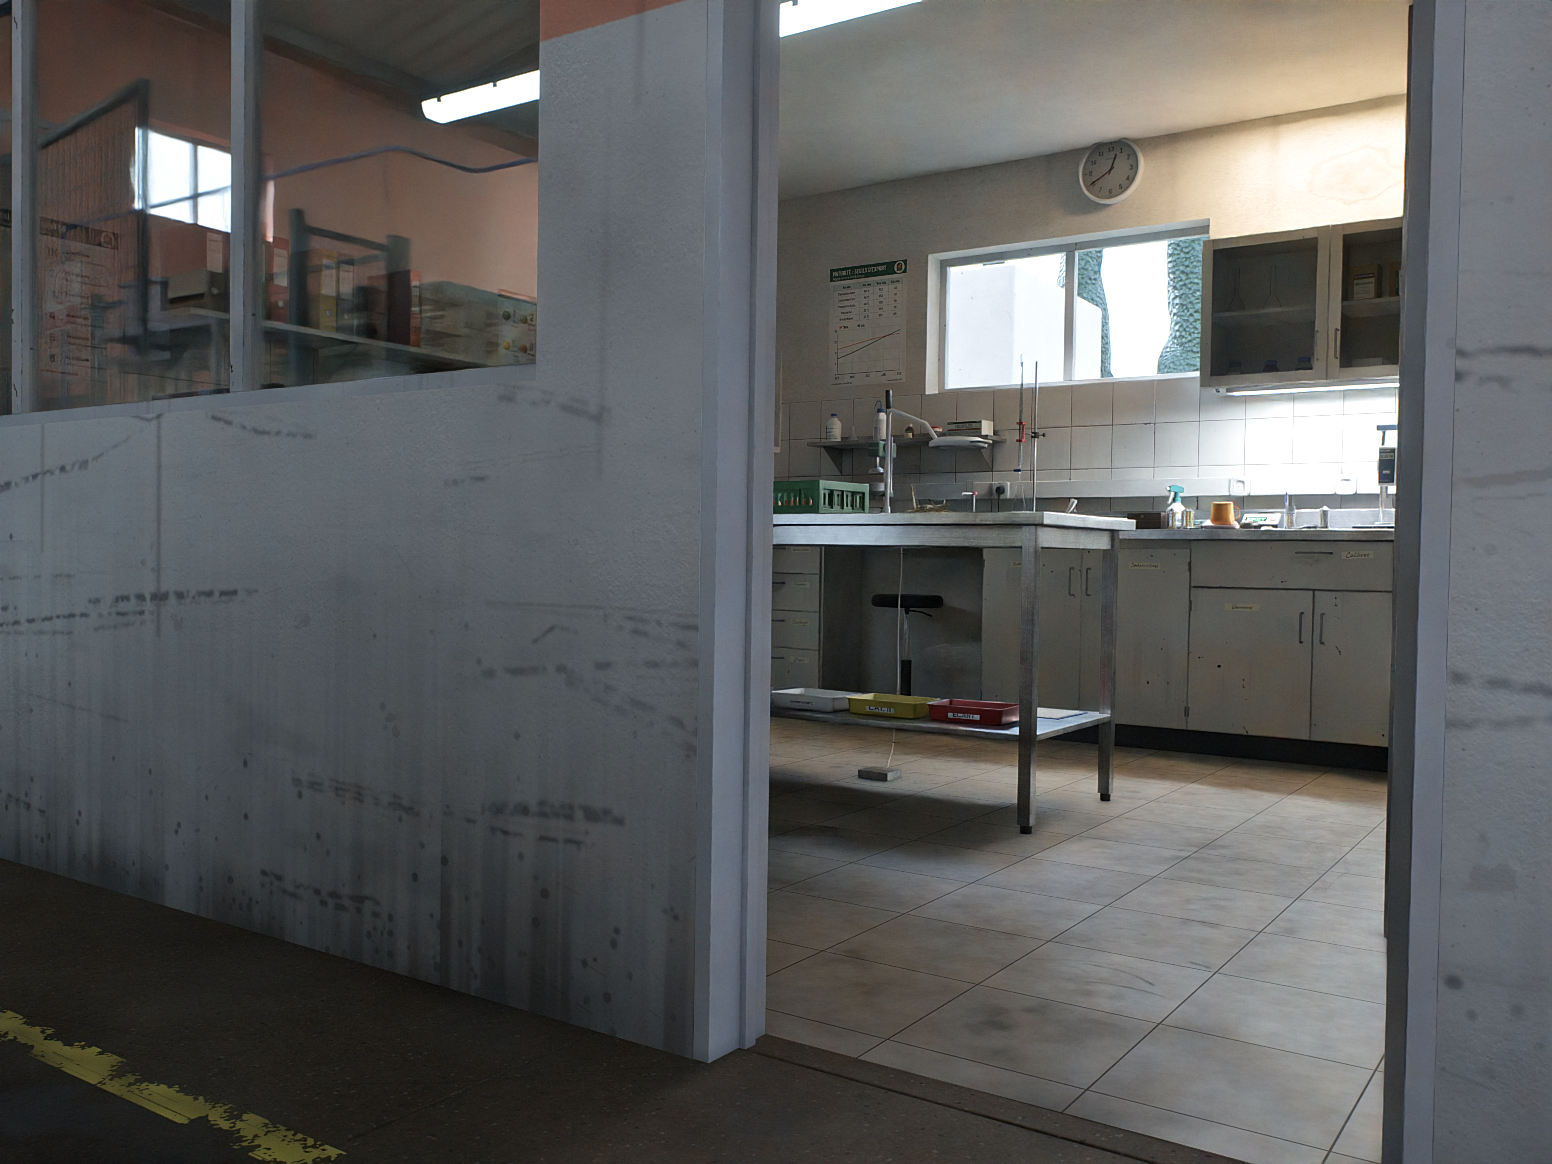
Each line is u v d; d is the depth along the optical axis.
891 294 6.647
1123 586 5.299
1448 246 1.380
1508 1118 1.359
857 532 3.918
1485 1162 1.371
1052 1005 2.228
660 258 1.984
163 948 2.473
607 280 2.045
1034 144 6.022
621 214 2.027
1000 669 5.609
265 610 2.556
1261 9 4.520
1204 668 5.119
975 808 3.985
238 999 2.199
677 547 1.973
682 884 1.976
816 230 6.903
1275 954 2.539
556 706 2.118
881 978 2.357
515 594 2.168
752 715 2.001
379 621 2.364
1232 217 5.692
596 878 2.074
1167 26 4.675
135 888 2.832
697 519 1.950
